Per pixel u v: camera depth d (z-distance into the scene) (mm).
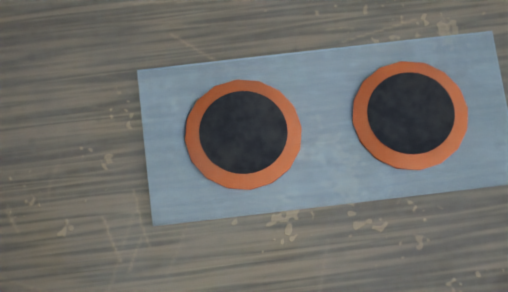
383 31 392
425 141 378
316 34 392
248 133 378
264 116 380
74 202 375
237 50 390
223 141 377
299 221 373
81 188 376
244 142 377
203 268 369
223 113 380
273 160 376
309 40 391
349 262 369
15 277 368
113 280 367
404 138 378
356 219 373
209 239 371
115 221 373
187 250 370
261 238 372
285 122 379
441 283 368
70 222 373
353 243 371
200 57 389
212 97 382
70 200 375
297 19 393
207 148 377
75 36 391
